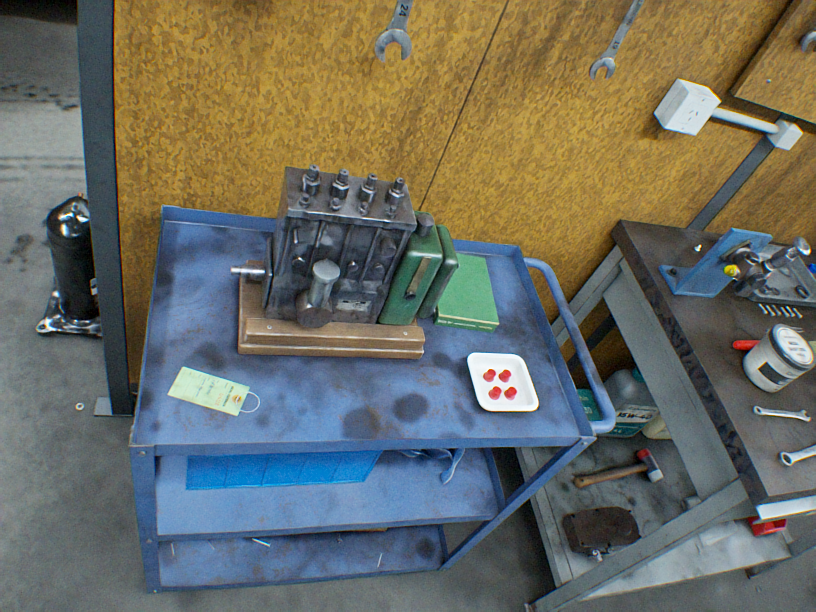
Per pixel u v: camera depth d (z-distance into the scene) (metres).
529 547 1.722
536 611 1.557
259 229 1.084
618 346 1.779
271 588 1.438
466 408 0.970
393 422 0.909
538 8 0.911
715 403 1.049
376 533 1.480
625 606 1.689
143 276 1.209
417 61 0.946
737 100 1.118
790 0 0.958
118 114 0.924
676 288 1.196
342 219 0.770
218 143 0.999
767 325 1.241
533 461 1.681
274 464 1.061
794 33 0.968
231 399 0.850
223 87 0.923
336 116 0.997
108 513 1.426
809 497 1.075
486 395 0.994
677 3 0.939
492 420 0.971
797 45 0.989
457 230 1.264
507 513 1.202
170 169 1.022
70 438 1.512
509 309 1.160
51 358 1.635
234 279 0.994
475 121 1.054
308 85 0.945
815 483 0.979
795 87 1.064
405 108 1.009
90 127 0.931
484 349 1.069
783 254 1.042
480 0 0.886
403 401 0.940
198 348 0.888
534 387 1.047
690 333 1.136
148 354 0.856
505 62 0.975
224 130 0.982
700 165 1.240
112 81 0.881
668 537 1.151
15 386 1.547
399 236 0.823
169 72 0.887
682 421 1.180
